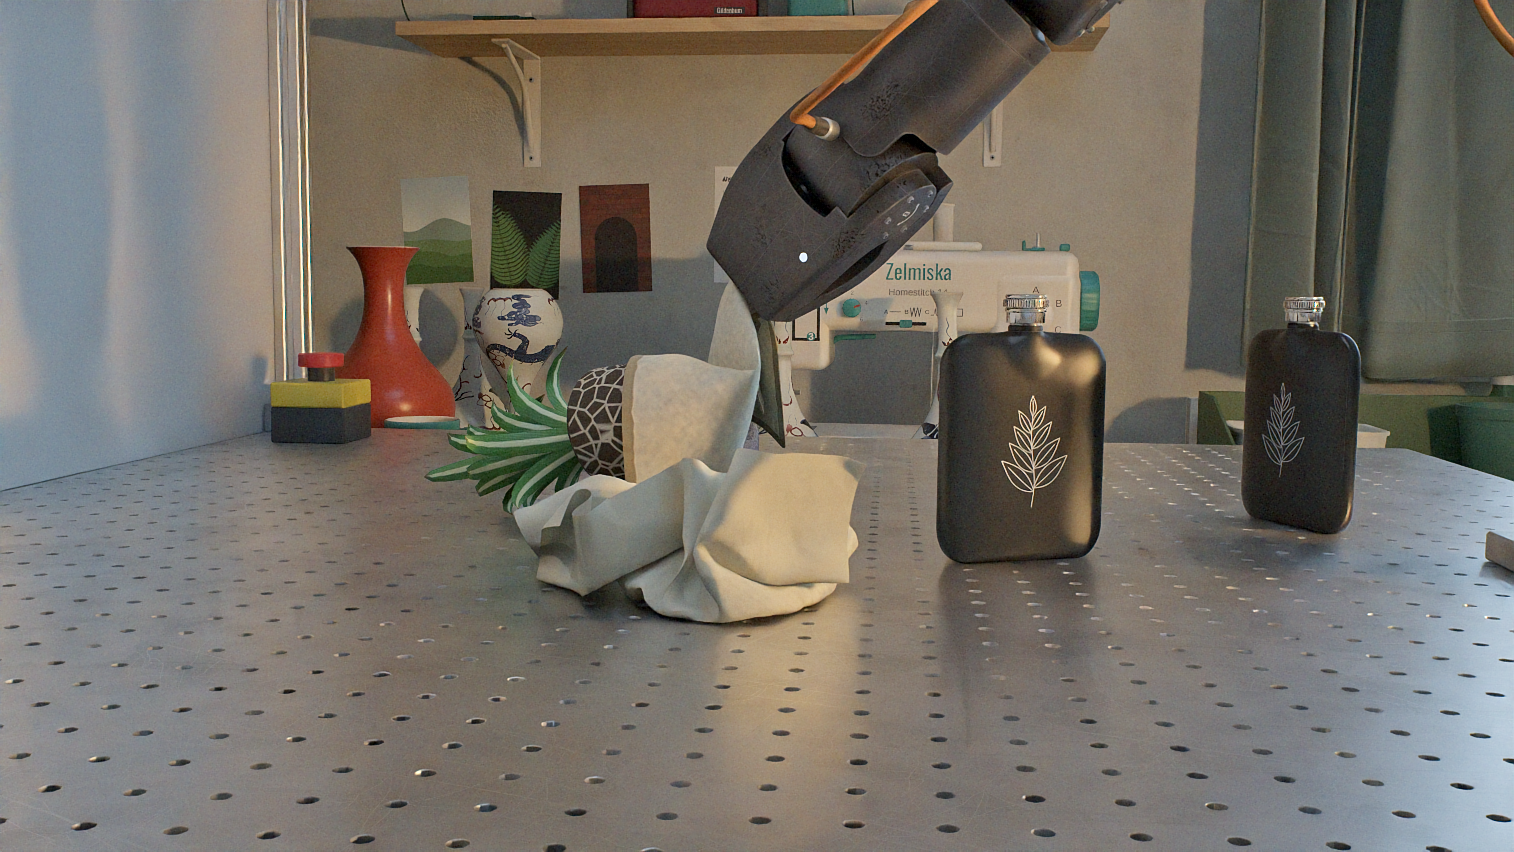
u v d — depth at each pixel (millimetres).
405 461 1150
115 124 1095
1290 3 1736
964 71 726
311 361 1279
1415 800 402
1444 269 1754
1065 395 743
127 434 1121
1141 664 546
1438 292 1754
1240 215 1897
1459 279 1752
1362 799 402
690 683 513
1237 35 1877
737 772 419
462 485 1015
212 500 933
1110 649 568
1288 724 472
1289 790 409
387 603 637
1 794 395
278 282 1378
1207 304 1913
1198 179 1900
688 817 383
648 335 2010
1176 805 396
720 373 776
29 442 993
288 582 683
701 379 777
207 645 560
